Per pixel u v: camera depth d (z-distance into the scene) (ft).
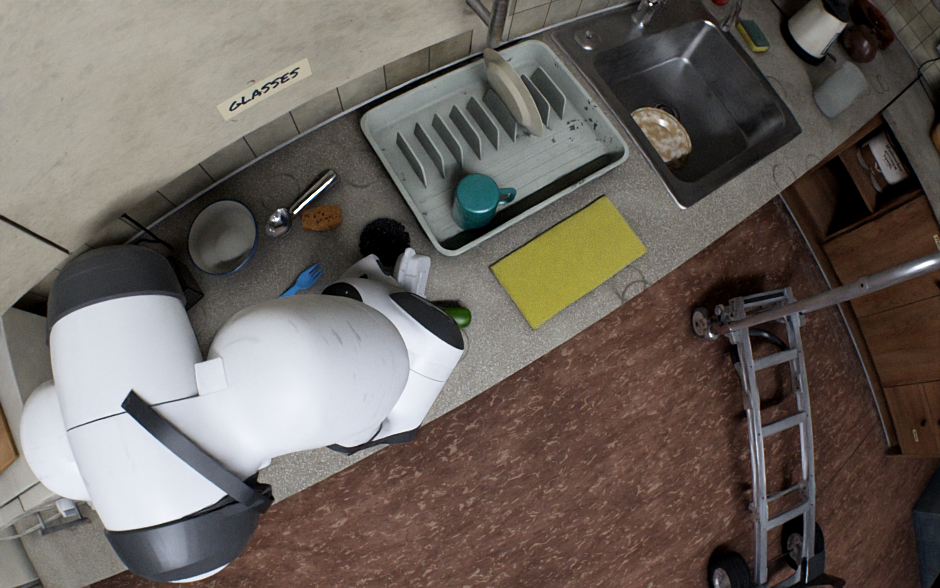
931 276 4.082
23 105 0.630
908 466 5.795
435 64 3.269
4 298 1.028
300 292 2.967
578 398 5.866
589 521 5.541
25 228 0.919
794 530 5.191
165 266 0.912
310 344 0.908
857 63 3.830
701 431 5.839
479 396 5.817
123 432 0.703
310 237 3.043
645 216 3.195
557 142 3.226
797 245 6.506
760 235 6.489
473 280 3.039
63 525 2.061
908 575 5.275
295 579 5.185
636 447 5.765
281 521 5.347
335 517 5.407
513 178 3.150
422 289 2.679
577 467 5.685
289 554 5.257
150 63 0.799
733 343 5.352
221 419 0.854
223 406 0.860
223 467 0.820
